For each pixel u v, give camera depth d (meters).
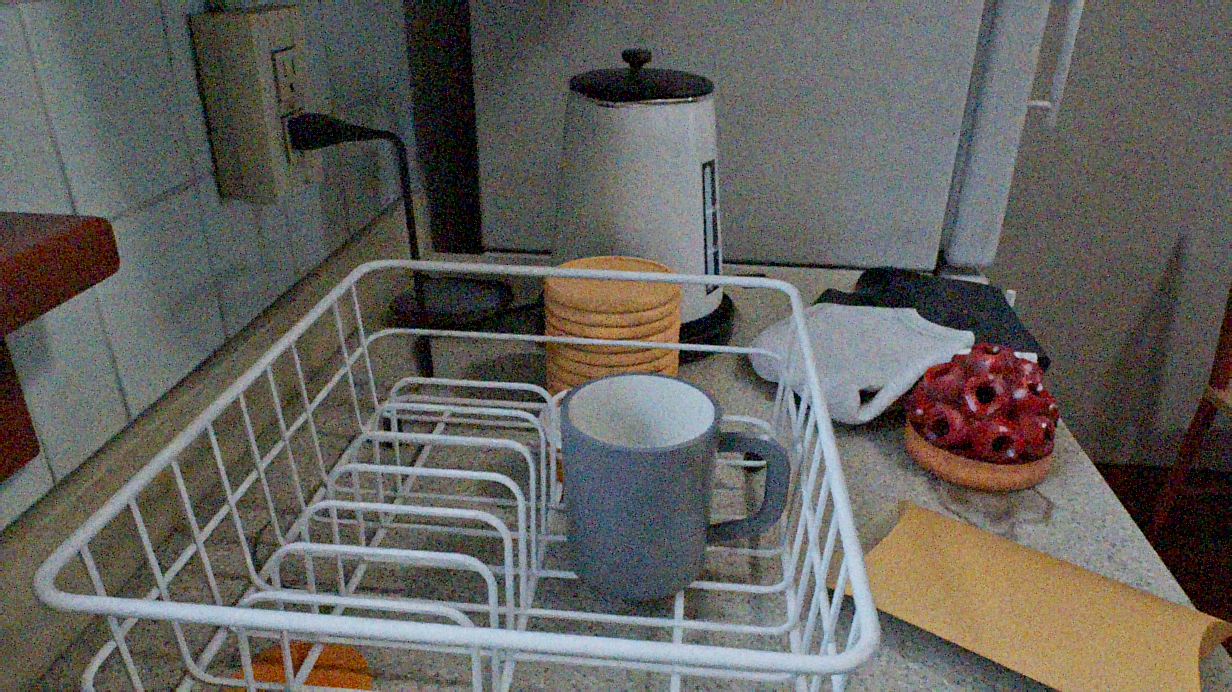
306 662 0.405
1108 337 1.865
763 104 0.917
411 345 0.761
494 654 0.370
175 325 0.531
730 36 0.890
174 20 0.512
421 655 0.438
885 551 0.465
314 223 0.715
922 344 0.738
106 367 0.470
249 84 0.534
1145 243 1.771
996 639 0.421
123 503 0.342
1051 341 1.881
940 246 0.980
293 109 0.577
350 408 0.660
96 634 0.446
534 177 0.974
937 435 0.583
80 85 0.438
